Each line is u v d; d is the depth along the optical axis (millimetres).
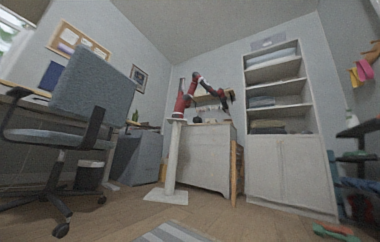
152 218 791
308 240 691
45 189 703
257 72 1701
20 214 660
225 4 1848
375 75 951
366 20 978
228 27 2183
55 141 605
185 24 2213
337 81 1443
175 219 809
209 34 2353
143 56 2471
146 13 2088
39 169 1219
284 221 908
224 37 2380
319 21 1713
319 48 1635
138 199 1081
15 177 1083
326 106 1438
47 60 1319
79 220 677
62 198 918
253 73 1730
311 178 1056
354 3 1077
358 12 1046
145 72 2490
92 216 732
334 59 1466
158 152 1786
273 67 1576
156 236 612
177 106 1472
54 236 528
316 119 1160
